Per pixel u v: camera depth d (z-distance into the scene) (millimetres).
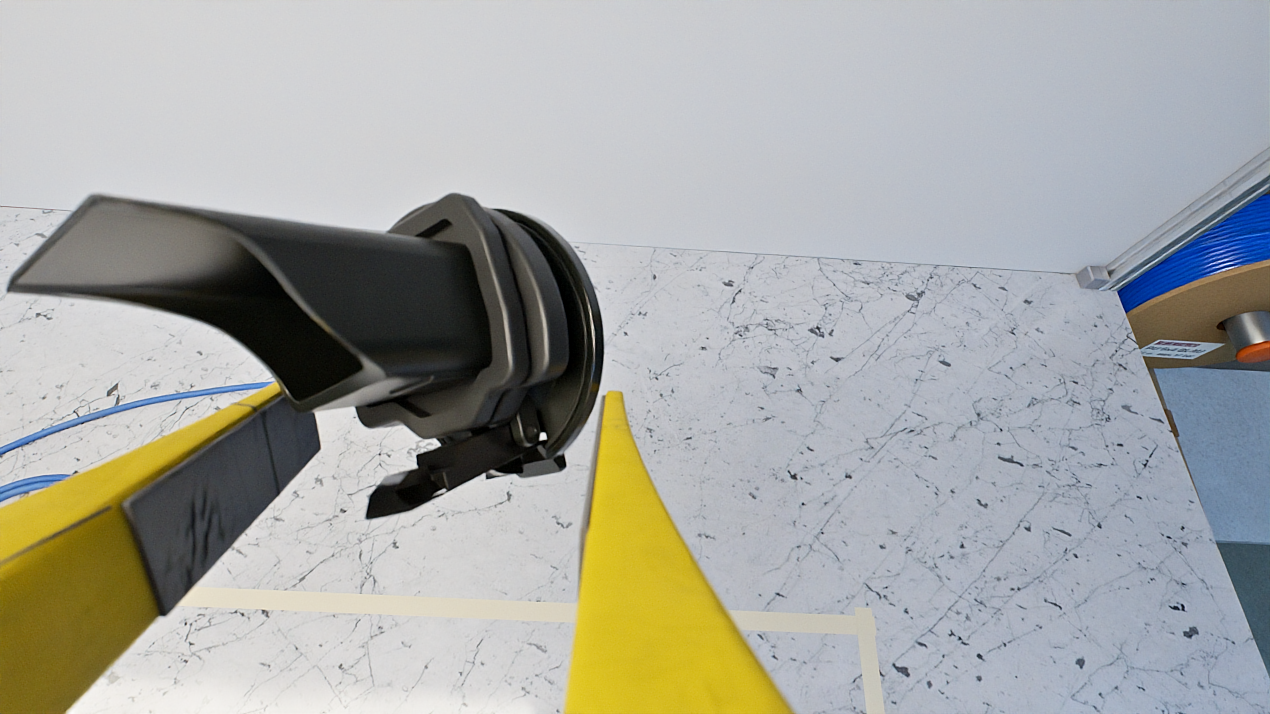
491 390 108
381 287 92
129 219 73
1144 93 408
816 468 496
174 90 434
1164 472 513
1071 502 496
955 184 495
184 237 81
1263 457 1108
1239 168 468
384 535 452
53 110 455
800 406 521
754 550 463
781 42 383
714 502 478
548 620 432
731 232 563
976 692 428
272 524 451
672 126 449
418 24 380
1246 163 463
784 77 406
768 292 573
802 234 562
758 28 375
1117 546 482
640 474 92
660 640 61
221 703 398
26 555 69
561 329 111
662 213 541
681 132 454
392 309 93
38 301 522
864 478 495
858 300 575
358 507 460
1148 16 359
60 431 473
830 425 514
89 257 80
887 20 367
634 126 450
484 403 110
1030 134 444
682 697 55
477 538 455
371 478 471
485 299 107
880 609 449
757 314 561
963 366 549
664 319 552
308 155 489
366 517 105
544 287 109
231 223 76
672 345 540
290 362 115
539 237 125
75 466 461
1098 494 501
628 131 455
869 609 449
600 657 59
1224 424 1134
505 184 513
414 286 98
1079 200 507
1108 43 376
